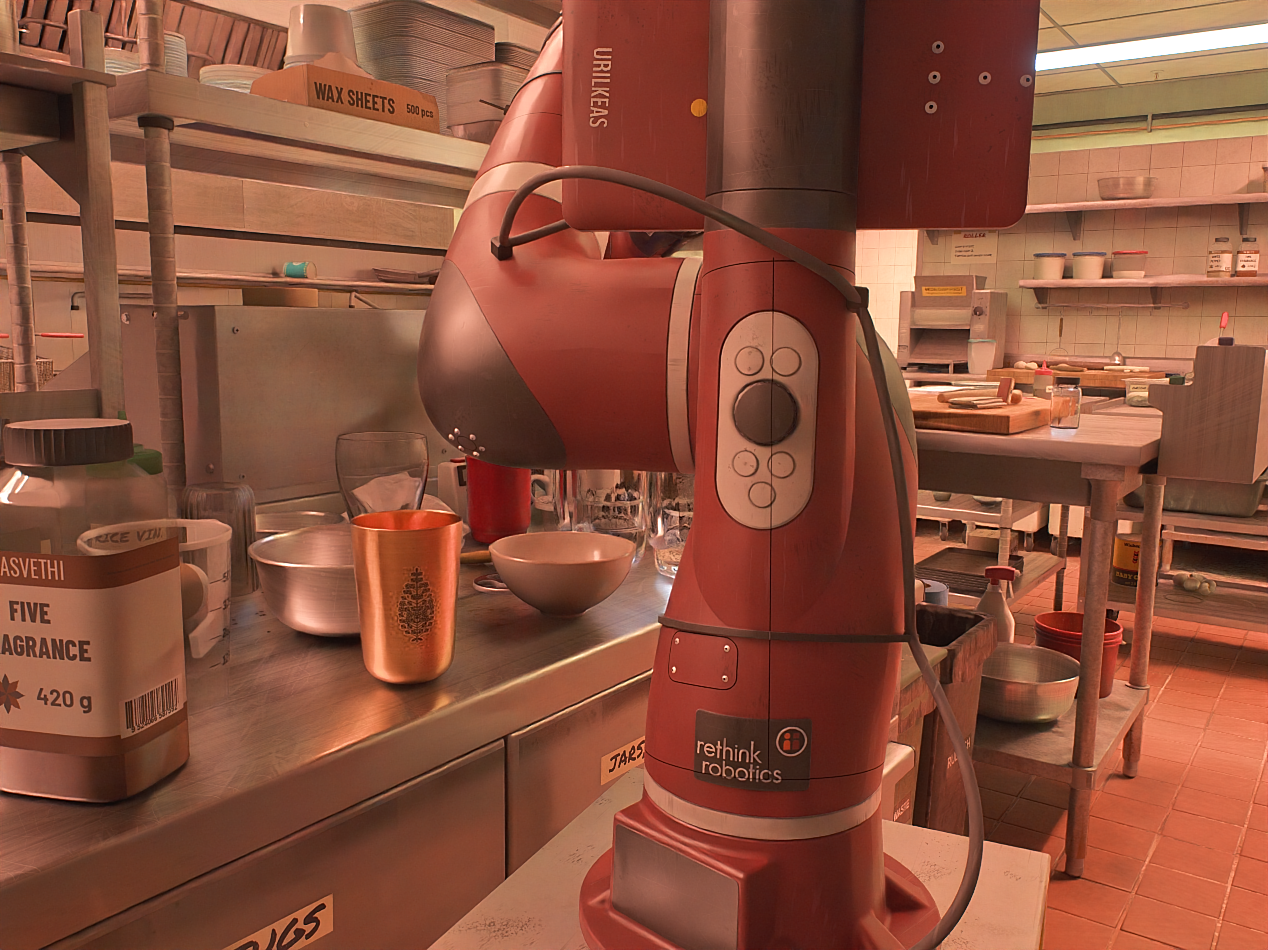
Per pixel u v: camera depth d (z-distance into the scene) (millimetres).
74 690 539
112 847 515
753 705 533
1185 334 5456
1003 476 2335
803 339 525
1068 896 2114
